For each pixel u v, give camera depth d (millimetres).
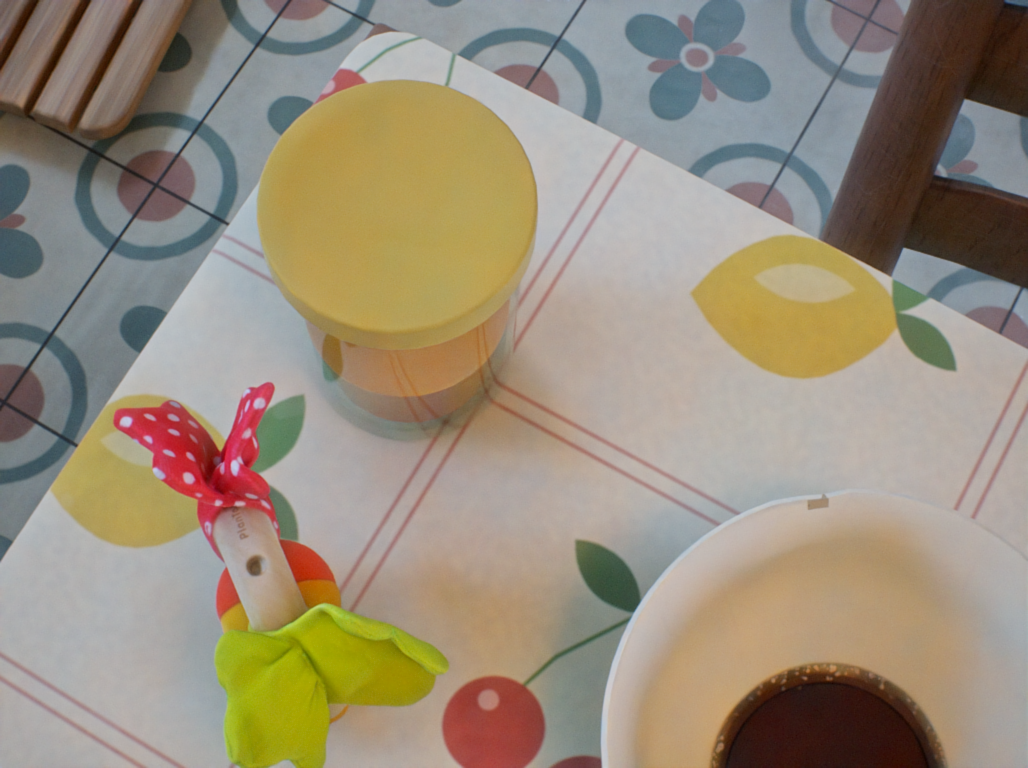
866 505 537
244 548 528
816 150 1508
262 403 524
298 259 531
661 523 607
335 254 532
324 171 541
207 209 1483
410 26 1545
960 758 562
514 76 1529
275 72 1528
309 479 611
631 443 617
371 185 540
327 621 519
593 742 581
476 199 538
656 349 629
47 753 578
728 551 539
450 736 582
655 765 550
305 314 533
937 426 620
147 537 603
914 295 637
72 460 613
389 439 616
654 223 645
